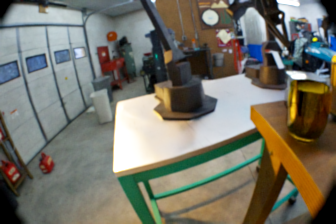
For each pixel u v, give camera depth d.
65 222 0.905
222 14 3.533
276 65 0.591
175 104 0.502
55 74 2.656
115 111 3.194
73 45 3.267
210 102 0.532
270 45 0.562
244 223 0.458
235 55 3.797
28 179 1.388
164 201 1.121
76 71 3.391
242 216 0.839
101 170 1.565
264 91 0.563
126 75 6.047
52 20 2.492
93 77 4.159
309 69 2.577
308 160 0.151
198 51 3.252
